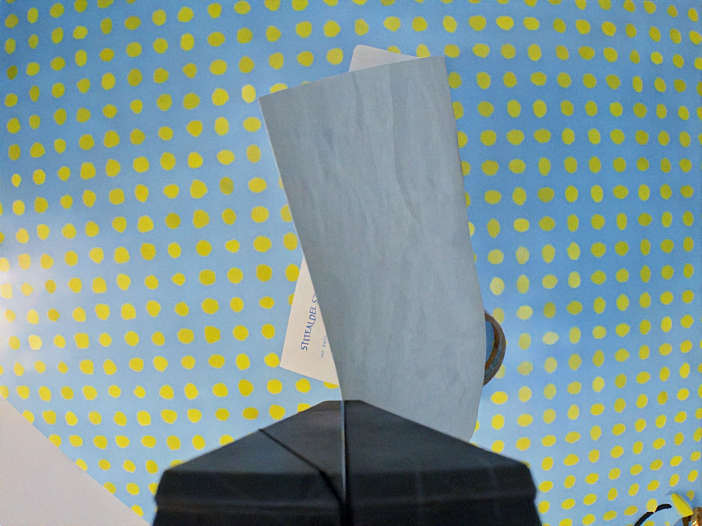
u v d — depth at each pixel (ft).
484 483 0.203
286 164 0.383
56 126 0.998
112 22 0.977
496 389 1.079
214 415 1.071
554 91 1.013
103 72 0.988
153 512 1.094
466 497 0.197
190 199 1.022
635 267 1.057
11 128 0.995
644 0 0.994
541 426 1.091
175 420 1.071
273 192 1.024
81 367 1.054
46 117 0.995
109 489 1.086
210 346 1.055
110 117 0.999
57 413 1.064
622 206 1.042
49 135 0.999
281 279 1.043
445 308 0.768
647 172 1.036
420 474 0.208
